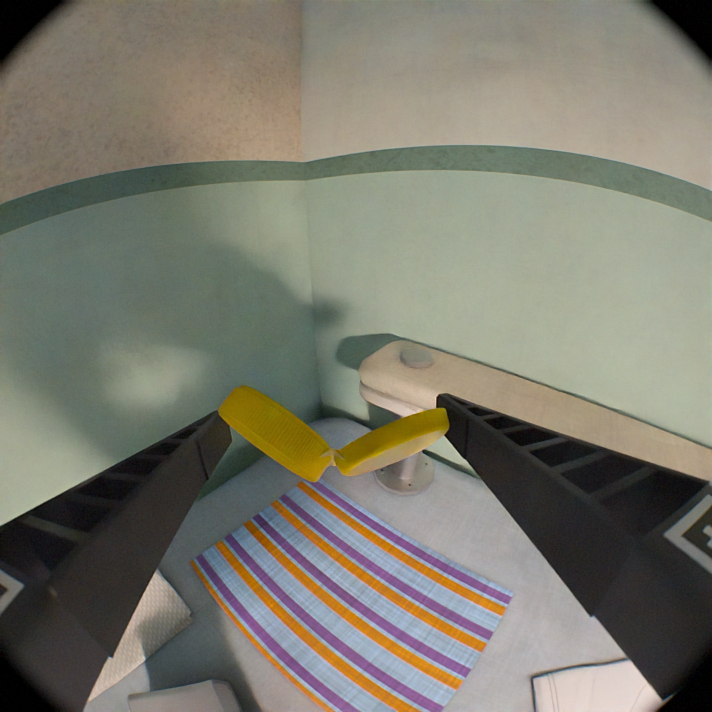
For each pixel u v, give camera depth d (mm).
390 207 287
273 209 319
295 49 239
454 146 219
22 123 81
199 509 282
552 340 237
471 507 287
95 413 217
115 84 128
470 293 273
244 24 178
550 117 156
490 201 224
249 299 336
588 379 225
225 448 97
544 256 214
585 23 86
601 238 176
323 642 169
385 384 248
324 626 182
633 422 171
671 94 77
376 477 328
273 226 328
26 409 156
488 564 225
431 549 248
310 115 290
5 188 95
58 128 110
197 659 140
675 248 134
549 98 148
